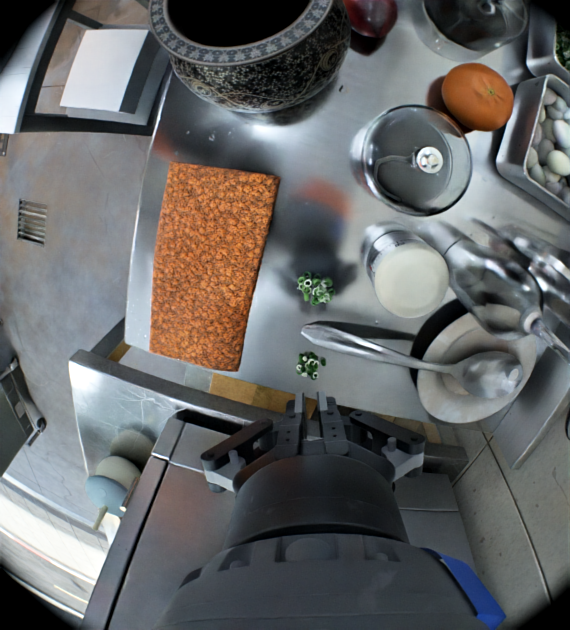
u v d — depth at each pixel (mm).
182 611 55
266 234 307
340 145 276
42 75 353
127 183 1128
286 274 325
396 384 369
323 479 119
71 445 1744
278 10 214
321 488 113
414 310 267
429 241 305
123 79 702
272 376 371
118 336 501
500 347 342
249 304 333
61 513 2225
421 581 60
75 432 1684
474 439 468
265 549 75
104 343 474
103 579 195
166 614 58
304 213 302
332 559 73
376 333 345
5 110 342
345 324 343
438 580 62
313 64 172
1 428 1269
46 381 1542
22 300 1348
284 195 296
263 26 229
